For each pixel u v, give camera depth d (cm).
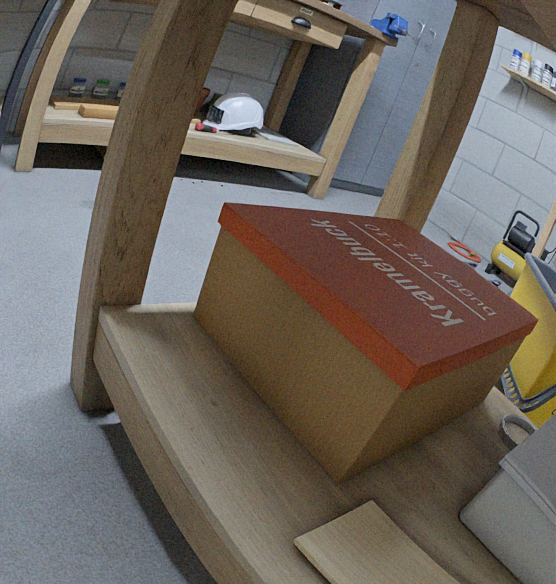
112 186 49.3
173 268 113.7
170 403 46.2
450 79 70.6
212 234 140.3
